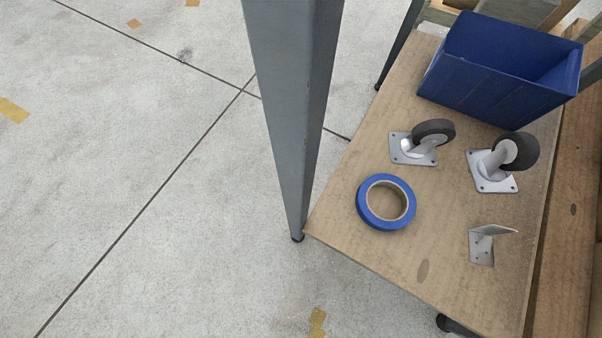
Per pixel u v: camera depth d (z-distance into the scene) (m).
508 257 0.440
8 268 0.669
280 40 0.088
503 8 0.578
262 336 0.597
